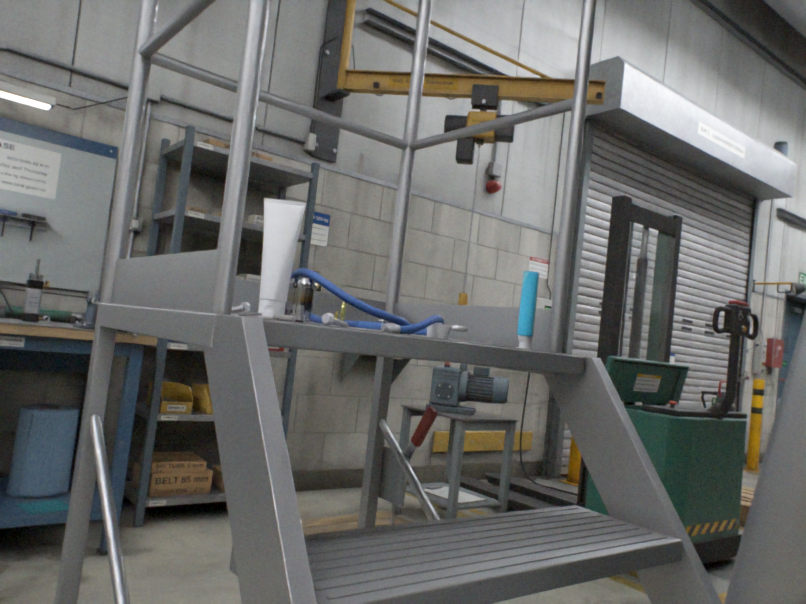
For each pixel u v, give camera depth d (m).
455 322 1.386
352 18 4.010
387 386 1.554
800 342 0.278
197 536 3.011
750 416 7.256
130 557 2.674
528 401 5.327
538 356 1.029
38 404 2.920
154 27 1.210
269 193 3.871
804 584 0.268
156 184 3.435
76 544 1.147
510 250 5.150
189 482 3.255
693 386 6.828
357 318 1.517
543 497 4.340
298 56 3.963
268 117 3.852
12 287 3.080
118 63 3.340
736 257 7.340
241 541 0.647
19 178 3.068
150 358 3.471
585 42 1.194
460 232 4.817
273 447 0.639
